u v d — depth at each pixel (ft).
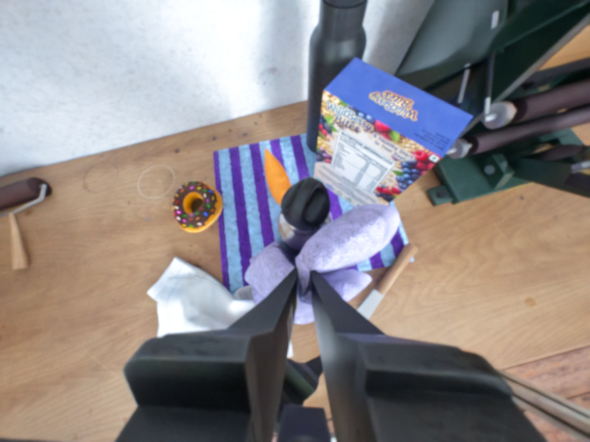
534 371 3.124
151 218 1.343
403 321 1.088
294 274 0.362
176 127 1.501
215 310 1.119
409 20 1.229
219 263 1.232
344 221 0.465
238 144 1.472
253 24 1.047
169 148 1.496
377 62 1.433
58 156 1.479
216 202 1.225
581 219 1.188
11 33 0.870
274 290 0.305
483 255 1.161
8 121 1.182
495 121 0.907
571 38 0.670
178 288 1.156
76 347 1.143
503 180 1.148
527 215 1.211
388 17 1.183
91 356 1.125
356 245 0.410
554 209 1.213
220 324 1.069
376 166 0.843
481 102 0.937
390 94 0.692
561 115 1.104
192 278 1.180
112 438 1.014
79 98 1.162
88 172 1.474
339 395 0.212
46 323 1.189
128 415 1.038
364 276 0.454
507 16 0.776
